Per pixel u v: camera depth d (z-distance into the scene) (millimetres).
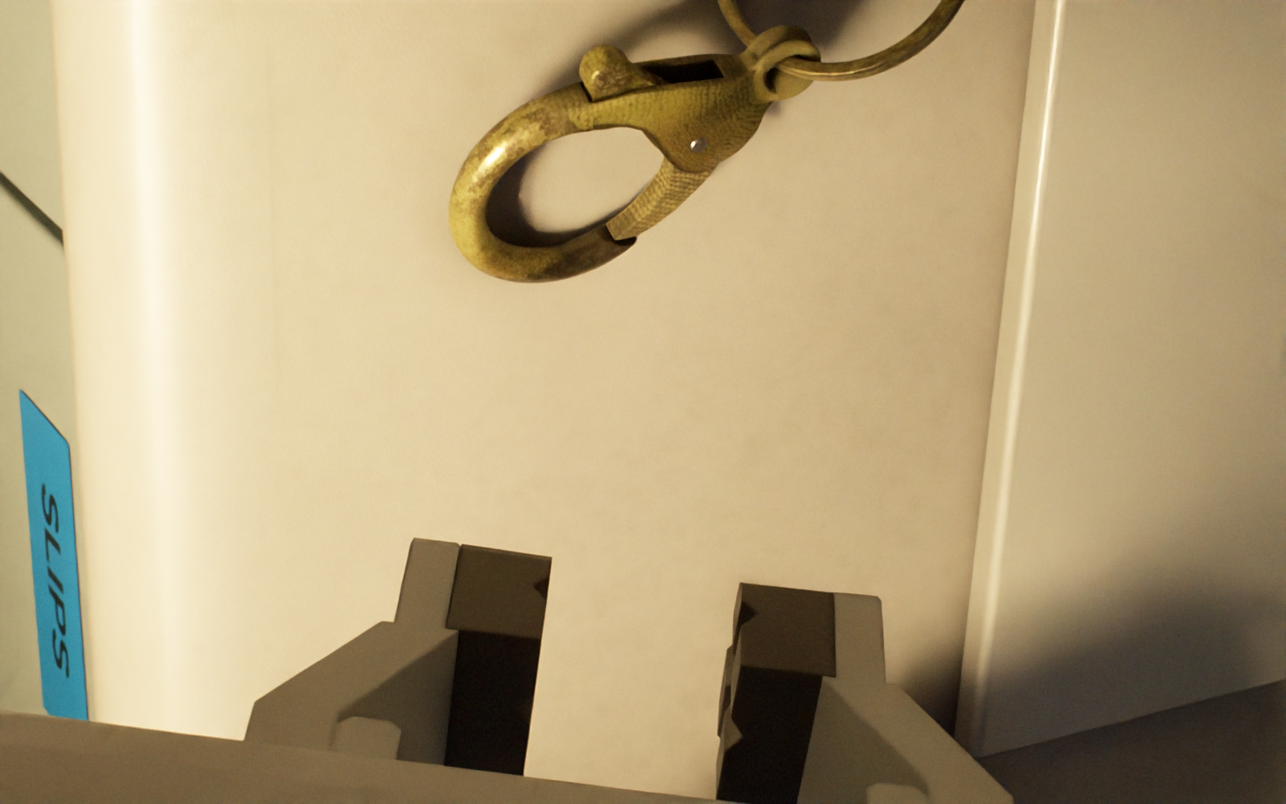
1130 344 458
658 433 424
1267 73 452
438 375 399
